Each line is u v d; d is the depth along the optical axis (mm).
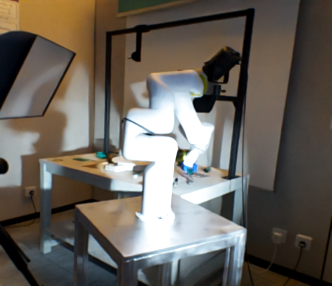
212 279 1725
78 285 1135
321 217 1788
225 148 2029
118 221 972
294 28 1700
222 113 2018
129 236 868
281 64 1762
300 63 1773
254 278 1906
